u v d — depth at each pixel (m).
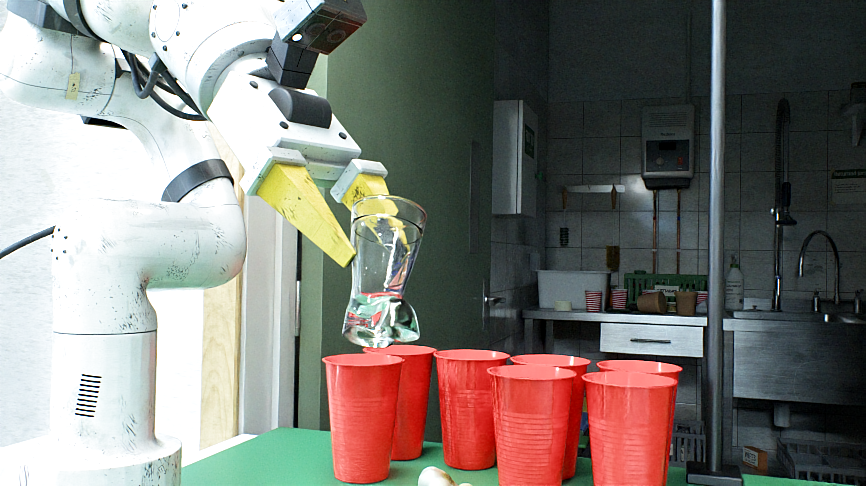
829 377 3.032
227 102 0.474
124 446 0.587
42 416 1.170
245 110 0.463
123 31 0.564
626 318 3.273
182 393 1.092
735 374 3.140
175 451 0.610
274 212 1.137
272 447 0.975
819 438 3.659
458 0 1.842
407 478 0.850
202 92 0.495
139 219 0.604
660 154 3.790
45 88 0.658
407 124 1.533
